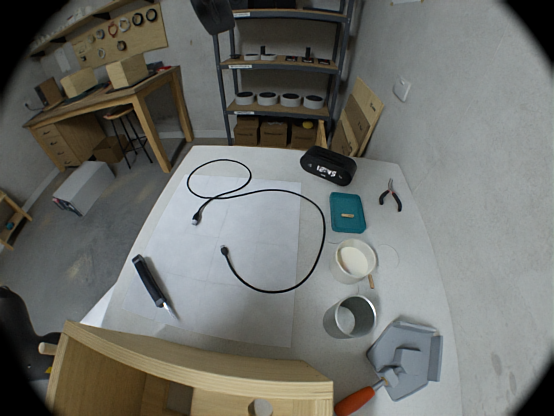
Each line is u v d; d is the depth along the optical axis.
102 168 1.455
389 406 0.212
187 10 1.006
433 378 0.214
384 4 0.563
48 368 0.132
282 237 0.416
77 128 1.477
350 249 0.375
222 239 0.406
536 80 0.122
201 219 0.435
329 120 1.430
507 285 0.192
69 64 1.142
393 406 0.211
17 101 0.891
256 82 1.559
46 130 1.203
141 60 1.058
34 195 1.384
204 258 0.376
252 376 0.127
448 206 0.368
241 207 0.462
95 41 1.029
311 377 0.134
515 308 0.166
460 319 0.276
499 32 0.154
